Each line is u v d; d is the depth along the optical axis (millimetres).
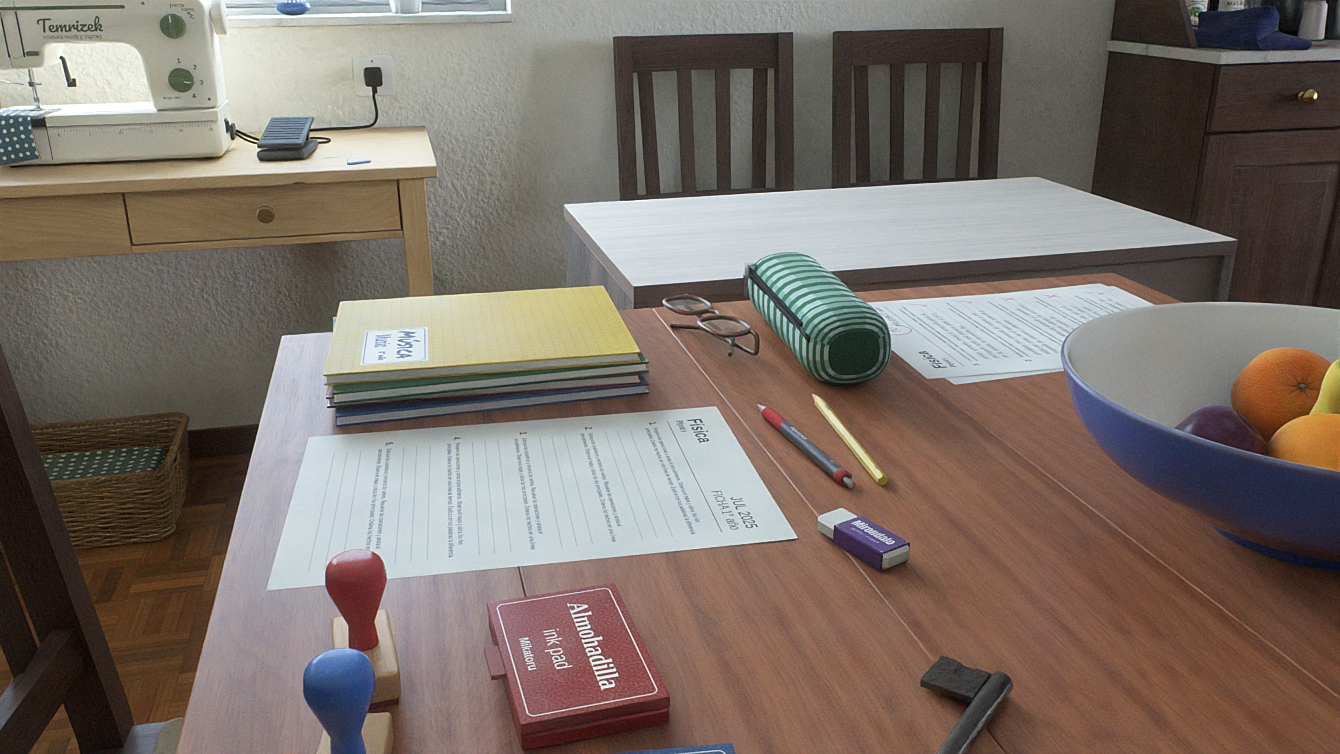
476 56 2423
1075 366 685
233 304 2483
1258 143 2469
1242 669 528
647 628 565
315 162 1981
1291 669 528
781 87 2514
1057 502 691
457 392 840
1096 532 655
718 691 515
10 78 2234
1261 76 2413
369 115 2414
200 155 2007
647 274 1370
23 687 818
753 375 907
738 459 754
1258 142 2468
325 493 711
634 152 2467
